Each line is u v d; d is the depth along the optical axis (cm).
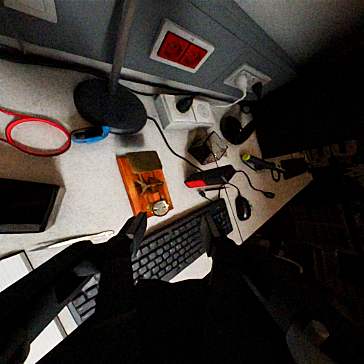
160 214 27.5
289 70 50.6
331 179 296.2
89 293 23.7
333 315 5.2
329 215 257.2
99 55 28.6
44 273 5.9
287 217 293.6
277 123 64.5
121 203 30.9
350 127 48.3
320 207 263.7
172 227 34.9
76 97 27.4
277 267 7.3
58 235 24.3
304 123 57.3
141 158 27.1
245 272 8.5
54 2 19.4
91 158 28.9
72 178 26.6
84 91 28.1
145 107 38.0
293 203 296.4
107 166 30.4
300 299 5.7
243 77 44.6
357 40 52.3
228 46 33.9
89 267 7.6
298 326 5.3
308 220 284.9
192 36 28.5
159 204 27.7
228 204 52.0
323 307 5.5
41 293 5.4
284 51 48.0
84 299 23.3
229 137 55.7
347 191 184.2
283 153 65.5
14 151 22.8
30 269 21.6
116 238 8.3
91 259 7.5
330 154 125.3
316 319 5.1
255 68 44.6
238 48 35.2
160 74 37.6
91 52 27.5
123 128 31.5
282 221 277.0
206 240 10.9
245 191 59.8
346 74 46.3
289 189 89.0
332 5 36.3
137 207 31.4
